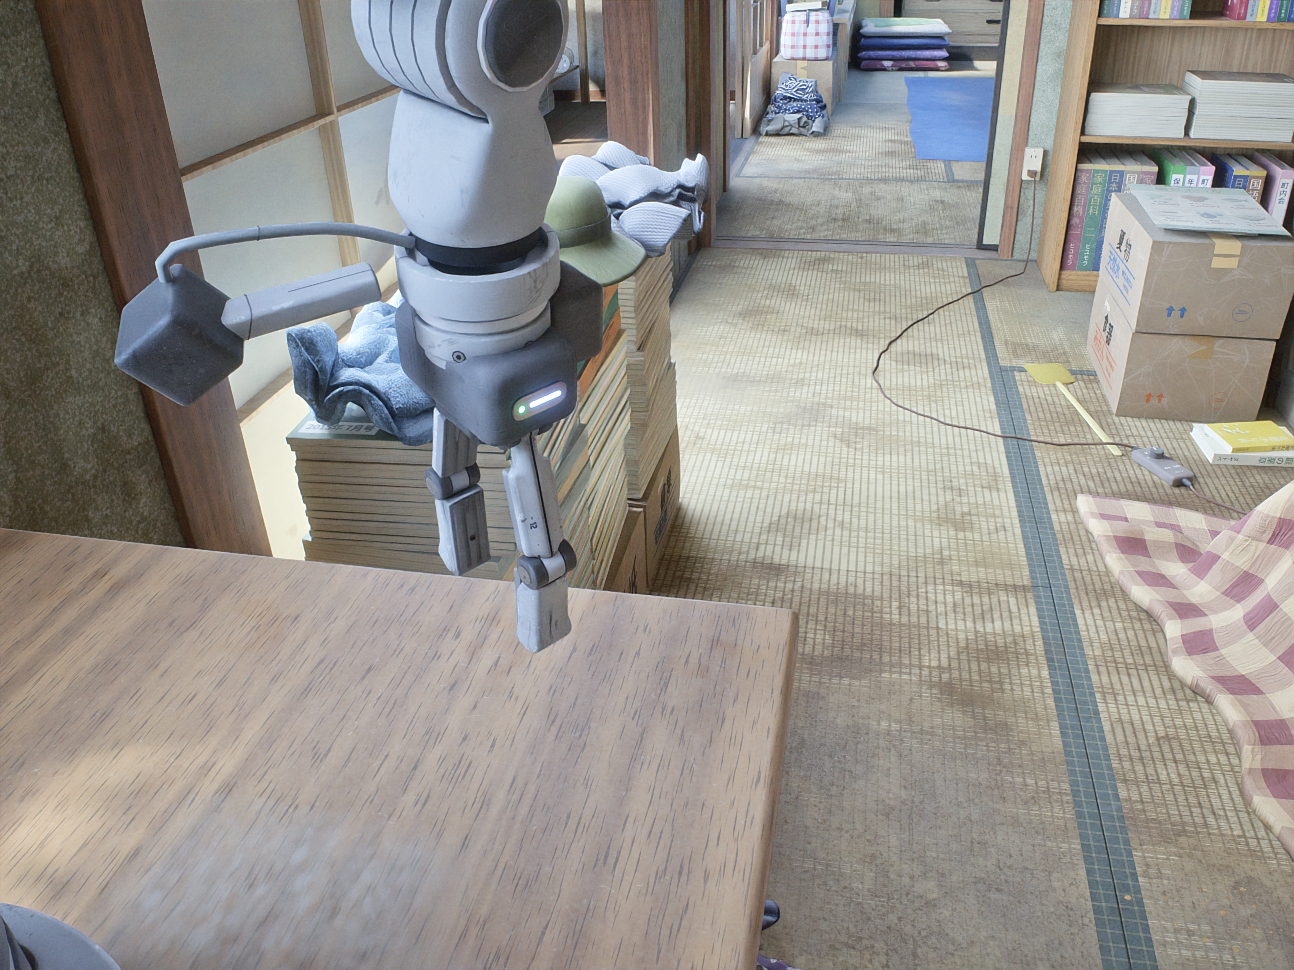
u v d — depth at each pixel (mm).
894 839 1238
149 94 762
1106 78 2851
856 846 1231
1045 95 2930
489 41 226
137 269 767
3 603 494
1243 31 2716
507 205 261
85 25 690
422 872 348
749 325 2741
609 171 1600
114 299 762
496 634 463
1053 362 2471
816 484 1995
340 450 942
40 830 367
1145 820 1244
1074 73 2705
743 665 439
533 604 338
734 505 1937
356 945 323
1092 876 1176
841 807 1286
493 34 226
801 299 2904
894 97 5790
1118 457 2049
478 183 252
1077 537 1802
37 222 680
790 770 1345
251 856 356
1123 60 2819
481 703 423
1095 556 1748
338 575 508
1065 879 1174
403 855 355
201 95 906
